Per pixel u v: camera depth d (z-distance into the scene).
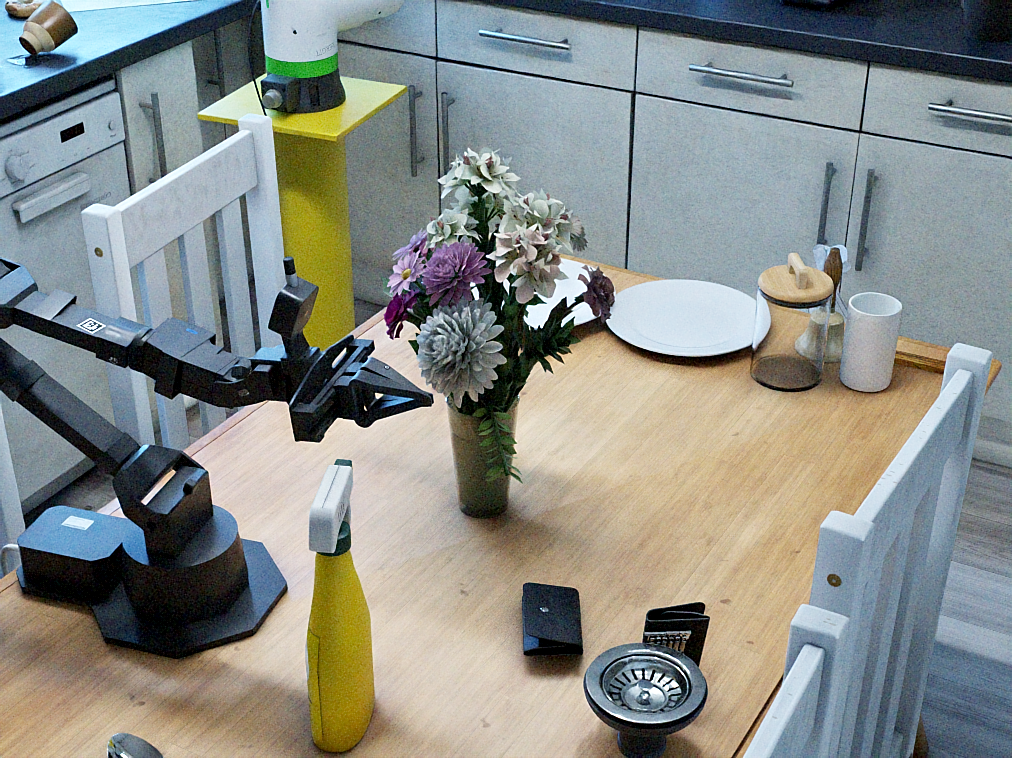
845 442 1.961
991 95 2.865
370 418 1.460
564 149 3.371
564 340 1.647
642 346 2.142
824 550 1.383
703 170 3.227
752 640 1.617
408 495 1.853
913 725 1.901
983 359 1.640
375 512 1.822
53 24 2.794
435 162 3.557
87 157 2.898
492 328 1.586
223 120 2.803
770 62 3.047
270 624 1.639
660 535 1.782
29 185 2.779
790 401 2.050
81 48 2.863
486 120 3.436
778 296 2.006
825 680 1.263
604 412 2.025
